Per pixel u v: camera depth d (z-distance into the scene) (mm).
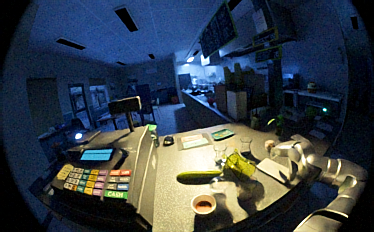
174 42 4466
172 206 284
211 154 563
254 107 1210
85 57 3073
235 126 848
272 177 316
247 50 3633
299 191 361
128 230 169
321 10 649
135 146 356
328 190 377
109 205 167
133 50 4314
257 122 712
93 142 373
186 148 650
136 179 252
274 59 967
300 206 473
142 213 188
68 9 697
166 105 6959
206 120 1865
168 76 7973
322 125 458
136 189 228
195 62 9357
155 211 260
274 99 1114
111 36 2498
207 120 1803
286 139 515
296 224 319
